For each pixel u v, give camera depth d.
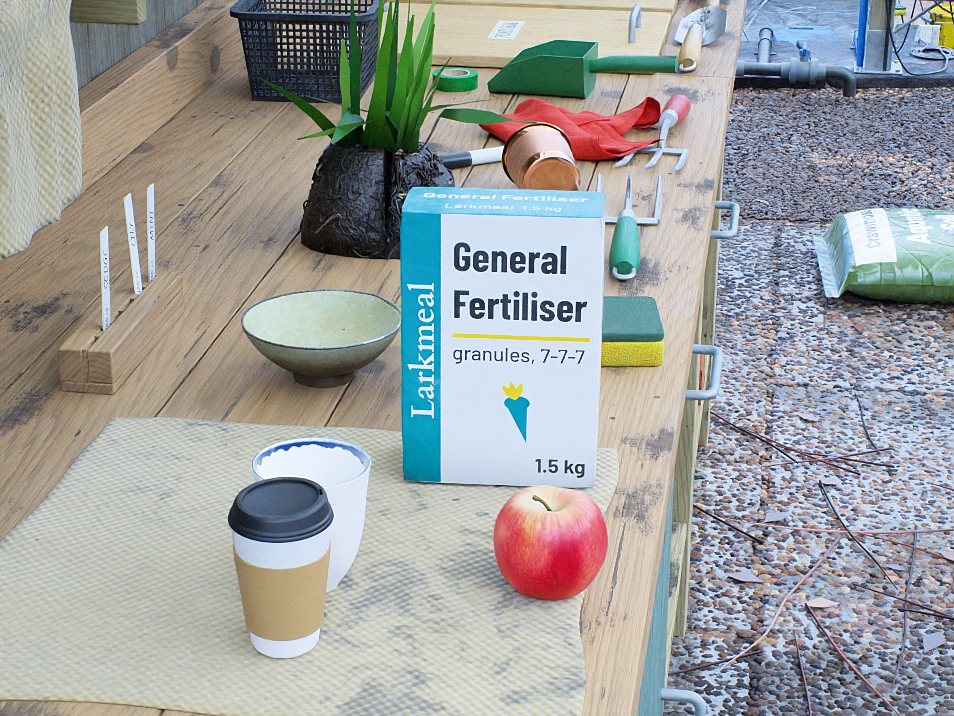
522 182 2.057
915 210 4.397
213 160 2.256
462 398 1.421
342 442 1.305
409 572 1.323
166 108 2.400
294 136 2.353
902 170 5.165
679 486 2.803
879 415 3.659
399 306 1.809
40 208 1.533
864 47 6.039
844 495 3.342
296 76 2.486
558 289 1.385
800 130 5.532
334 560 1.272
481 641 1.238
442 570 1.328
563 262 1.377
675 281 1.873
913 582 3.058
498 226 1.372
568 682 1.193
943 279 4.143
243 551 1.184
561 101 2.510
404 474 1.449
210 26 2.562
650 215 2.065
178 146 2.311
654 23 2.858
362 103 2.499
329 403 1.598
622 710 1.167
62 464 1.488
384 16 2.900
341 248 1.935
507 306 1.392
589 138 2.243
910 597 3.009
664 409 1.587
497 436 1.429
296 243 1.978
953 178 5.108
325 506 1.189
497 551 1.277
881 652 2.854
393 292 1.844
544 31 2.807
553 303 1.389
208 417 1.571
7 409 1.585
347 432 1.539
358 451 1.295
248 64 2.487
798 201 4.905
